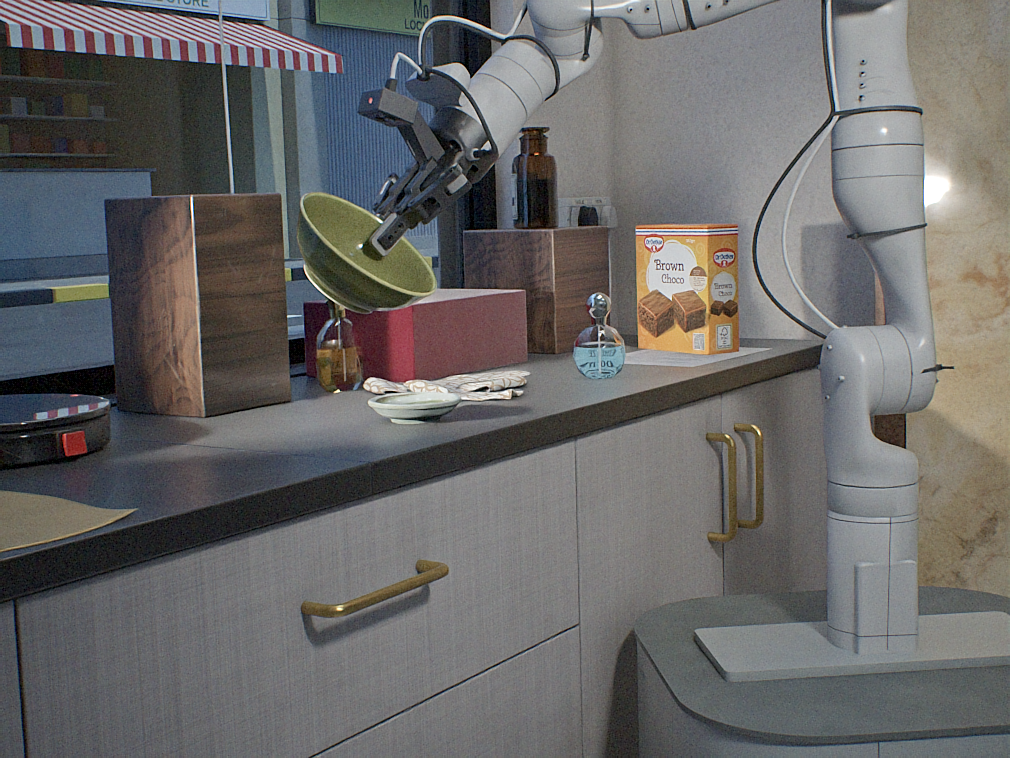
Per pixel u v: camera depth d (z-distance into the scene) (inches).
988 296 81.05
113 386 71.56
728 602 68.01
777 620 64.93
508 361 78.40
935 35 81.00
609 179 107.27
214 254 62.18
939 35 80.87
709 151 103.46
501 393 64.85
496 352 77.41
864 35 58.84
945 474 83.57
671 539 70.79
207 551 44.92
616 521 66.19
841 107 58.18
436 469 53.67
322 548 49.40
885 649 58.64
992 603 66.56
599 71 105.43
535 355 83.00
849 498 58.42
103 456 53.37
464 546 56.32
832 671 57.32
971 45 79.98
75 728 40.95
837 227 98.87
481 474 57.08
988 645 59.27
